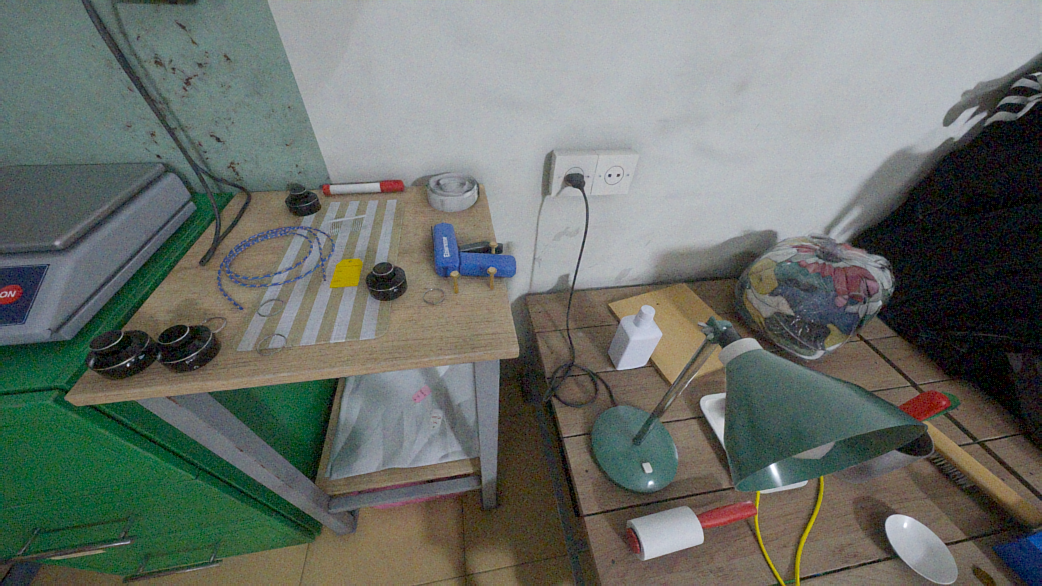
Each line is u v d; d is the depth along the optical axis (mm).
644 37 568
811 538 556
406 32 513
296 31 492
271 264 485
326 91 549
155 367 360
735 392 326
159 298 429
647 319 678
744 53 610
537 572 857
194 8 459
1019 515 562
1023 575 526
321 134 591
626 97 630
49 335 352
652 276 993
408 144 626
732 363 352
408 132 612
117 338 340
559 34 546
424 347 394
